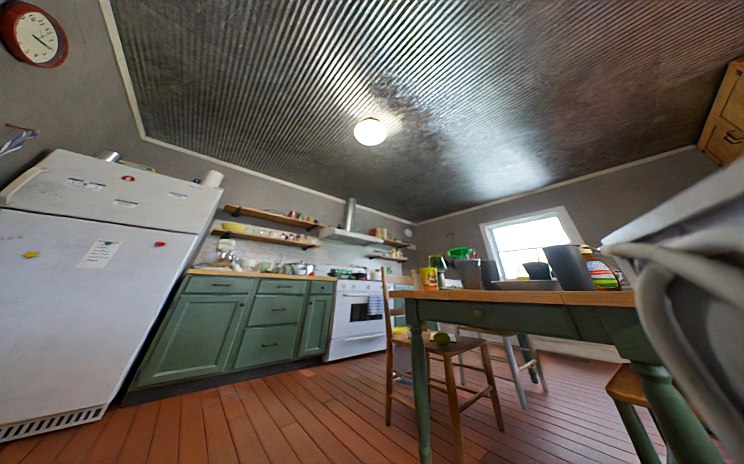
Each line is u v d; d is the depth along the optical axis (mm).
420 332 869
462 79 1389
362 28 1128
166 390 1133
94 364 928
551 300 534
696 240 176
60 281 956
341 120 1743
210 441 809
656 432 901
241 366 1311
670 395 404
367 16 1081
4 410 772
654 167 2091
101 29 1083
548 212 2625
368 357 1870
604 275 601
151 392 1099
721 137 1613
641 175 2139
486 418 984
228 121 1766
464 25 1108
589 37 1155
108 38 1145
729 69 1269
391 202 3315
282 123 1781
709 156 1842
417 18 1084
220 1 1034
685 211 203
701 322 227
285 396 1161
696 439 369
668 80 1379
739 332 190
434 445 805
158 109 1655
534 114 1655
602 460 744
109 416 957
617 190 2232
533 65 1298
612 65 1293
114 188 1188
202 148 2115
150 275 1145
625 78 1369
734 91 1314
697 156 1915
